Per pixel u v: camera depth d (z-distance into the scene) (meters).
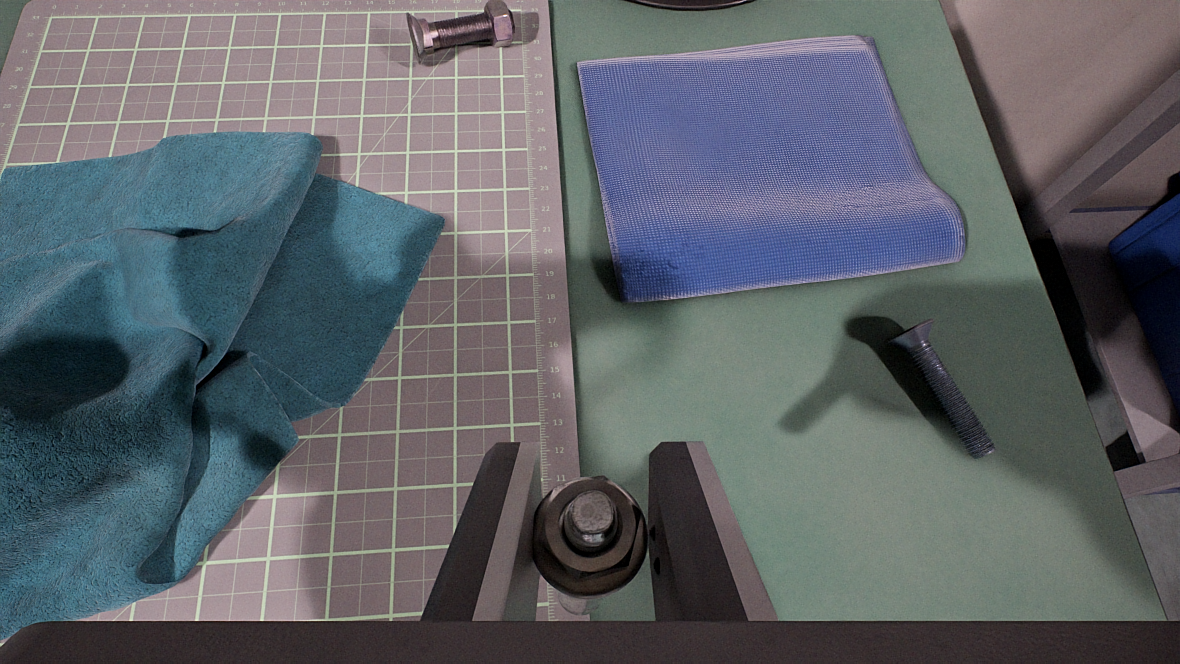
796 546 0.303
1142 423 1.082
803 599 0.294
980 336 0.347
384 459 0.306
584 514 0.089
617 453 0.315
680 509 0.092
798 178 0.373
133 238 0.309
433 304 0.336
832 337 0.343
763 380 0.333
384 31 0.403
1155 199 1.276
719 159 0.376
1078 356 1.289
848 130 0.388
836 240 0.346
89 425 0.271
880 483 0.315
